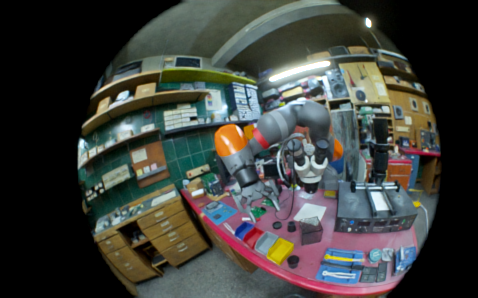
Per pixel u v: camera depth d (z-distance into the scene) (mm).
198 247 951
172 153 1162
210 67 1383
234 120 1737
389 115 848
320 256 260
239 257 660
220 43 994
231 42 957
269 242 386
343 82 1191
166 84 915
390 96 741
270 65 2022
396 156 679
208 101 1486
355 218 270
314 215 474
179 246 781
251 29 694
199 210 711
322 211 482
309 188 437
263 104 2507
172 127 1017
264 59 1744
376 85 758
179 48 715
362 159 1117
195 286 529
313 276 196
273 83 2071
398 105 664
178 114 1050
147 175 874
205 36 710
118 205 497
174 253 713
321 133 474
